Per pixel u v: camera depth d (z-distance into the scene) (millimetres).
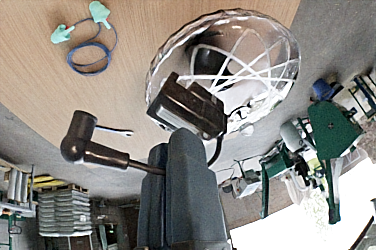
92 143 78
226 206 8240
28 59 229
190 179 80
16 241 3154
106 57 302
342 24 1186
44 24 193
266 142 4096
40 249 3960
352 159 9306
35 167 2262
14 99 286
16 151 1714
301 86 2150
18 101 296
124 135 563
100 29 245
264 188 5702
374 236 4358
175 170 86
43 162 2192
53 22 198
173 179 83
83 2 193
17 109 314
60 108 374
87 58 287
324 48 1507
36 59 239
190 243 55
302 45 1435
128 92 406
